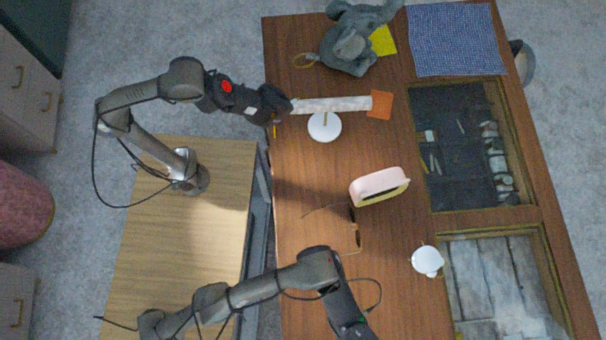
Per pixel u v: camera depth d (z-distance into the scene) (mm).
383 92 1303
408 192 1191
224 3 2560
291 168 1221
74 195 2144
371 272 1116
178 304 1197
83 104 2328
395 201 1183
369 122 1270
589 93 2312
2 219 1765
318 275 746
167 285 1216
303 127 1267
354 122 1270
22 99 1888
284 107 985
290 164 1225
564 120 2256
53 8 2253
